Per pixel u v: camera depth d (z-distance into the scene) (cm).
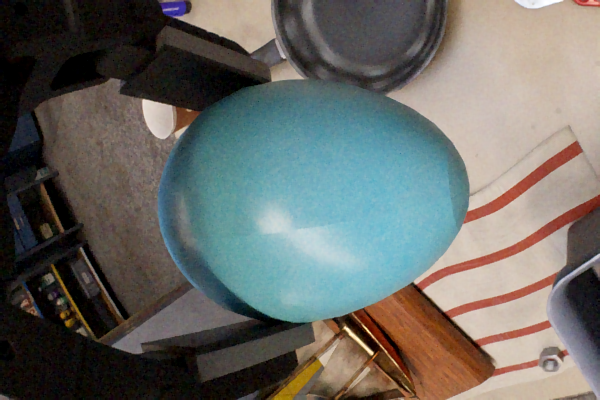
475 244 43.9
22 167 331.4
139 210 241.3
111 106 216.4
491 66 35.8
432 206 7.2
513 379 47.9
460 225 8.0
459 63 37.3
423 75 39.8
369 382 45.3
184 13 52.3
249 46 49.9
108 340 130.7
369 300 8.0
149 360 5.4
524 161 37.4
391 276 7.5
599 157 33.1
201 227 7.2
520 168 37.9
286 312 7.9
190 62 8.1
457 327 49.7
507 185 39.4
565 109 33.4
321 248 6.9
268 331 7.9
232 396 7.1
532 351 44.9
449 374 47.4
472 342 49.3
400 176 6.9
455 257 46.0
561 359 41.4
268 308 7.8
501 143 38.2
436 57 38.3
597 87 30.9
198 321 125.3
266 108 7.5
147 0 6.8
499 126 37.7
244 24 48.9
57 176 333.0
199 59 8.2
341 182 6.8
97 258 340.1
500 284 44.0
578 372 42.2
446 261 46.8
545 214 38.2
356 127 7.1
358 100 7.7
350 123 7.2
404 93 41.7
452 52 37.2
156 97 9.2
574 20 29.6
